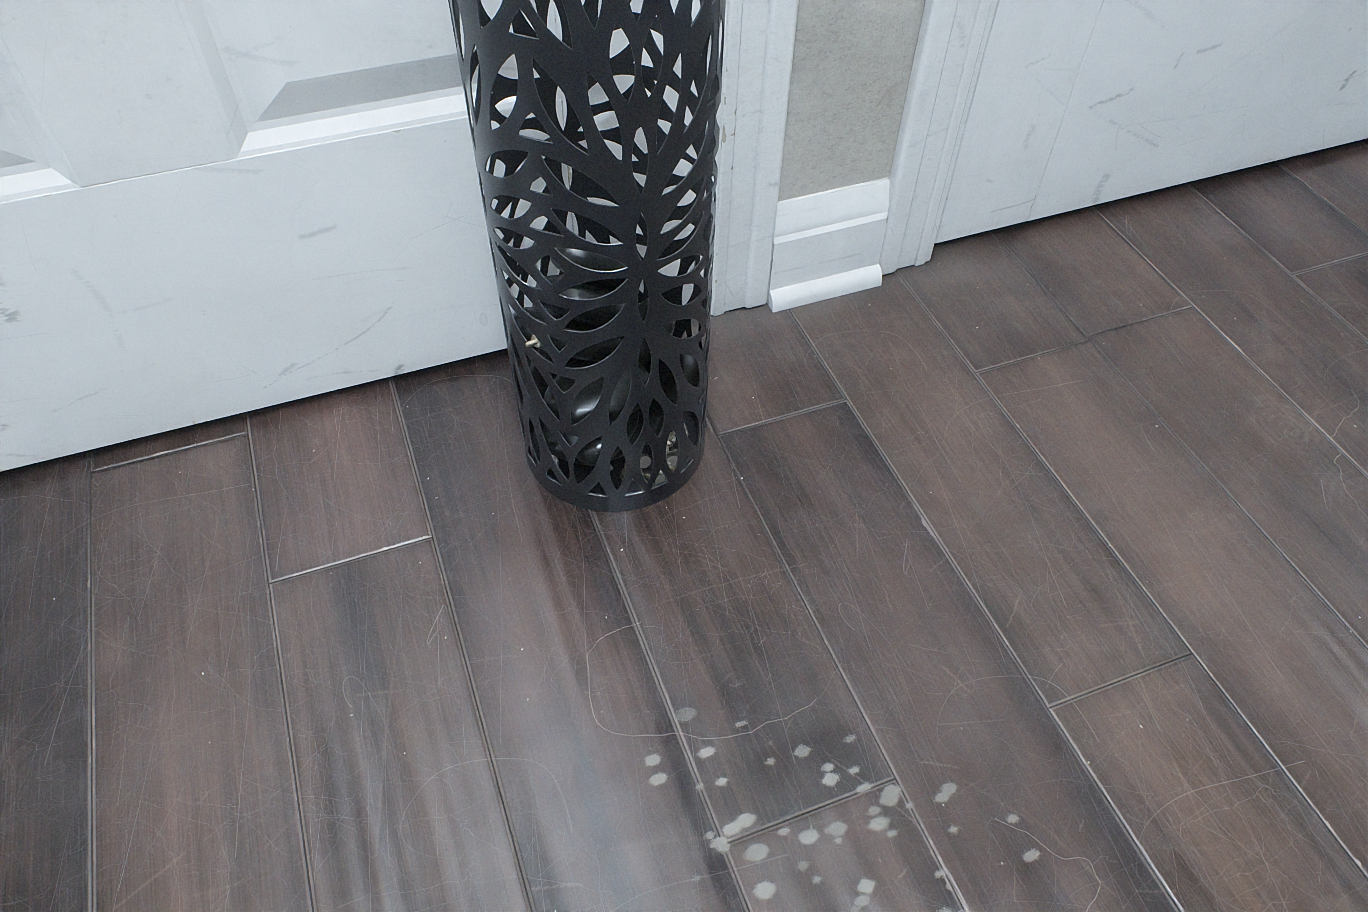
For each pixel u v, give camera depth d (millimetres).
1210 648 747
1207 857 649
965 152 944
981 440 873
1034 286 1004
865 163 909
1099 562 794
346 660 728
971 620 759
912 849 649
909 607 765
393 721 699
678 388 735
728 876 637
